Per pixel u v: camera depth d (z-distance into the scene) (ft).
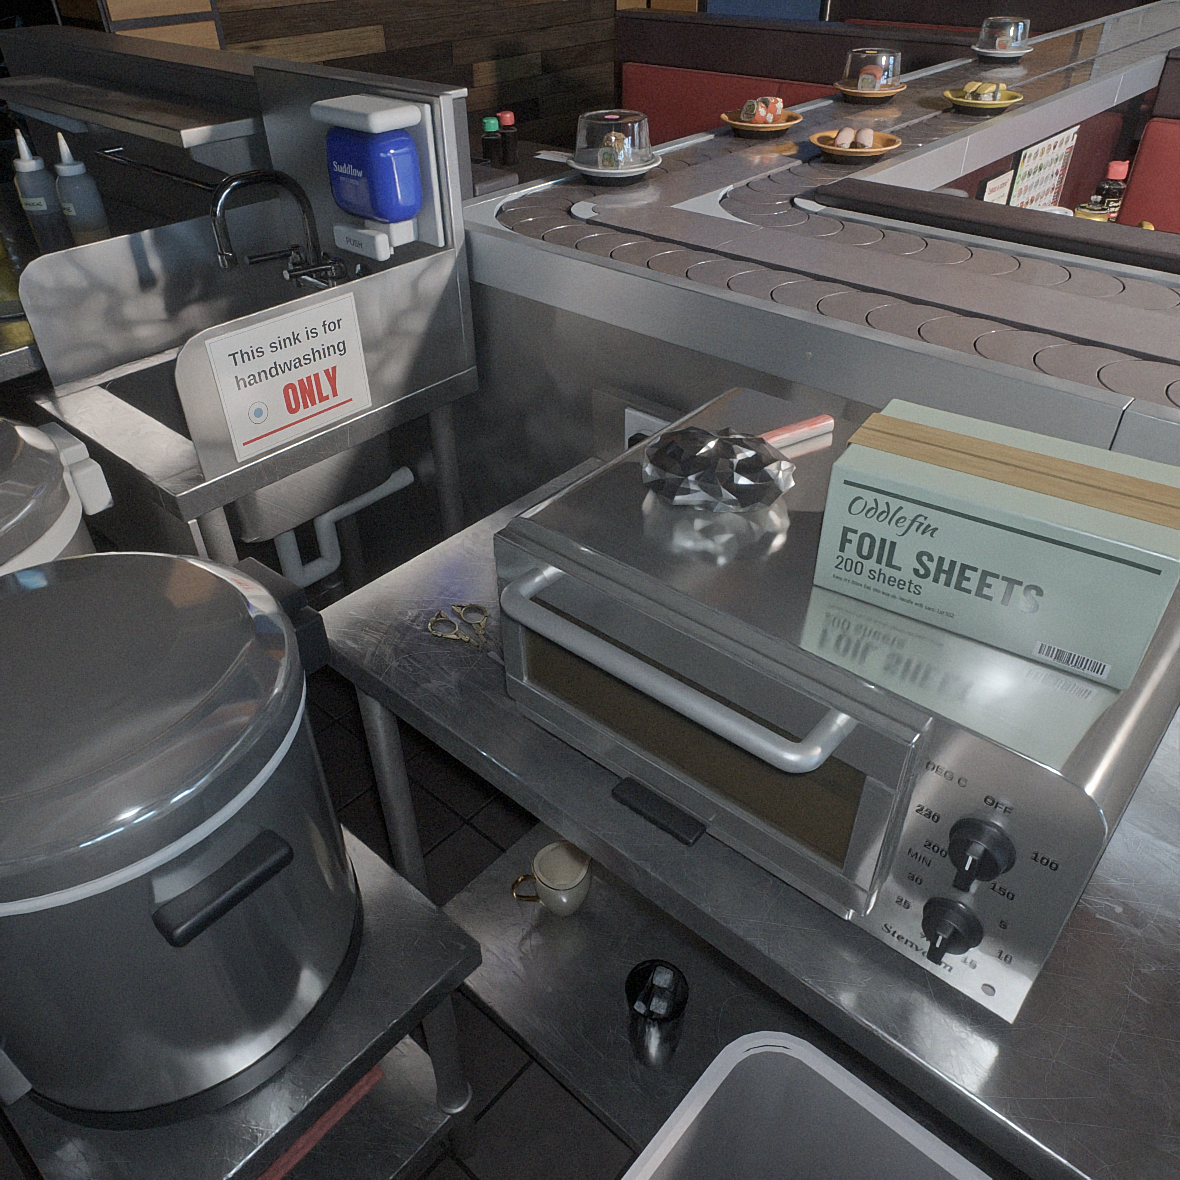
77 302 4.335
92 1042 2.520
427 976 3.226
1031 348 3.048
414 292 4.070
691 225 4.151
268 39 11.912
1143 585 1.668
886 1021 2.084
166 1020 2.555
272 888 2.624
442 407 4.592
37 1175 4.274
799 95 9.668
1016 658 1.877
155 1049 2.606
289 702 2.523
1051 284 3.524
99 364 4.521
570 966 4.275
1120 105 7.611
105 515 4.402
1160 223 8.248
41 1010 2.410
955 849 1.816
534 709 2.637
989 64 7.644
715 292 3.470
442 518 5.005
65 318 4.323
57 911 2.190
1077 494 1.780
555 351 4.197
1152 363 2.940
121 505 4.160
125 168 6.061
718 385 3.663
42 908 2.150
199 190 5.561
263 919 2.631
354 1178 3.765
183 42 10.882
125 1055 2.583
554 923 4.453
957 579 1.870
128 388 4.534
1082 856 1.686
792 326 3.271
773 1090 2.223
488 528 3.707
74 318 4.353
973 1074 1.989
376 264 4.579
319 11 12.259
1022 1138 1.898
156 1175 2.739
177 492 3.614
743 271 3.691
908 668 1.858
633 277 3.648
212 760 2.267
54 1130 2.843
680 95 10.562
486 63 14.531
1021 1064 2.004
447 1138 4.373
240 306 4.949
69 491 3.525
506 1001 4.146
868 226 4.142
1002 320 3.230
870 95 6.276
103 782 2.145
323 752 6.340
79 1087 2.670
